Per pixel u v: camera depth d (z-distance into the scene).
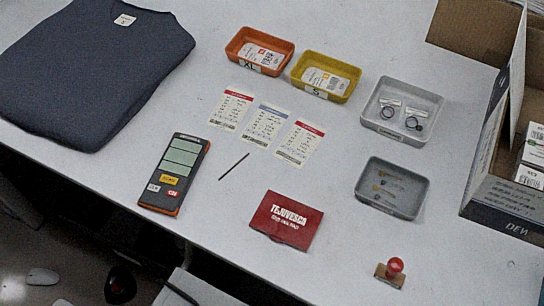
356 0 1.092
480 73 0.970
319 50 1.005
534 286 0.731
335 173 0.840
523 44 0.820
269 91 0.943
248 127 0.894
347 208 0.803
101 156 0.859
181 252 1.628
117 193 0.818
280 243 0.769
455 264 0.750
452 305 0.715
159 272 1.552
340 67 0.958
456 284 0.732
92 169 0.844
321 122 0.902
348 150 0.867
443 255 0.758
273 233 0.763
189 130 0.891
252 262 0.751
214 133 0.887
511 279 0.737
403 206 0.801
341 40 1.021
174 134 0.864
